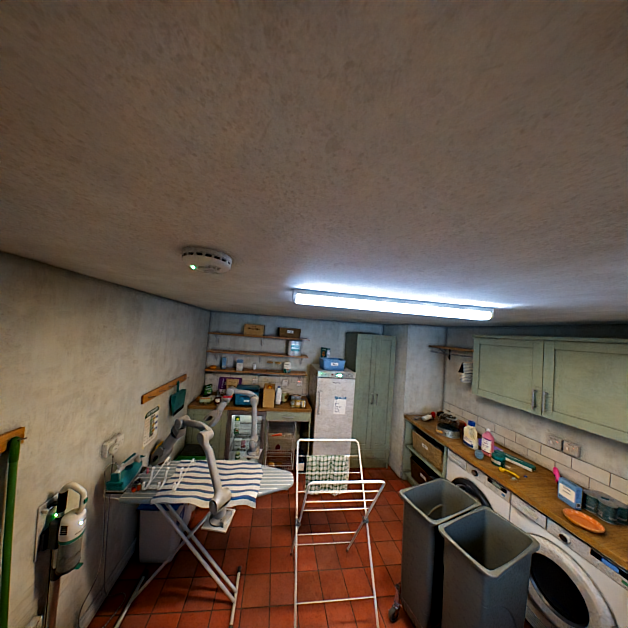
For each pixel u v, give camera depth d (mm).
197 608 1347
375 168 258
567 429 1645
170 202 364
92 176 308
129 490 1253
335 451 2759
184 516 1839
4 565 773
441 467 2234
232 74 170
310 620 1331
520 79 157
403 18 132
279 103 190
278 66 163
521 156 223
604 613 1028
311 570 1628
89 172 299
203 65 165
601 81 153
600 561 1083
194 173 289
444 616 1101
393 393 3108
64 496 973
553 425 1733
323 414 2755
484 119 189
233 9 133
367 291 983
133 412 1565
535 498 1389
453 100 176
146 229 480
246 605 1384
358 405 2955
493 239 408
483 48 142
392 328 3273
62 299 981
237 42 150
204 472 1464
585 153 212
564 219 325
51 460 976
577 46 136
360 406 2958
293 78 170
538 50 140
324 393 2765
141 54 160
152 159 268
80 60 165
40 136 241
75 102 200
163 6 134
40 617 920
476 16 128
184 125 218
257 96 186
